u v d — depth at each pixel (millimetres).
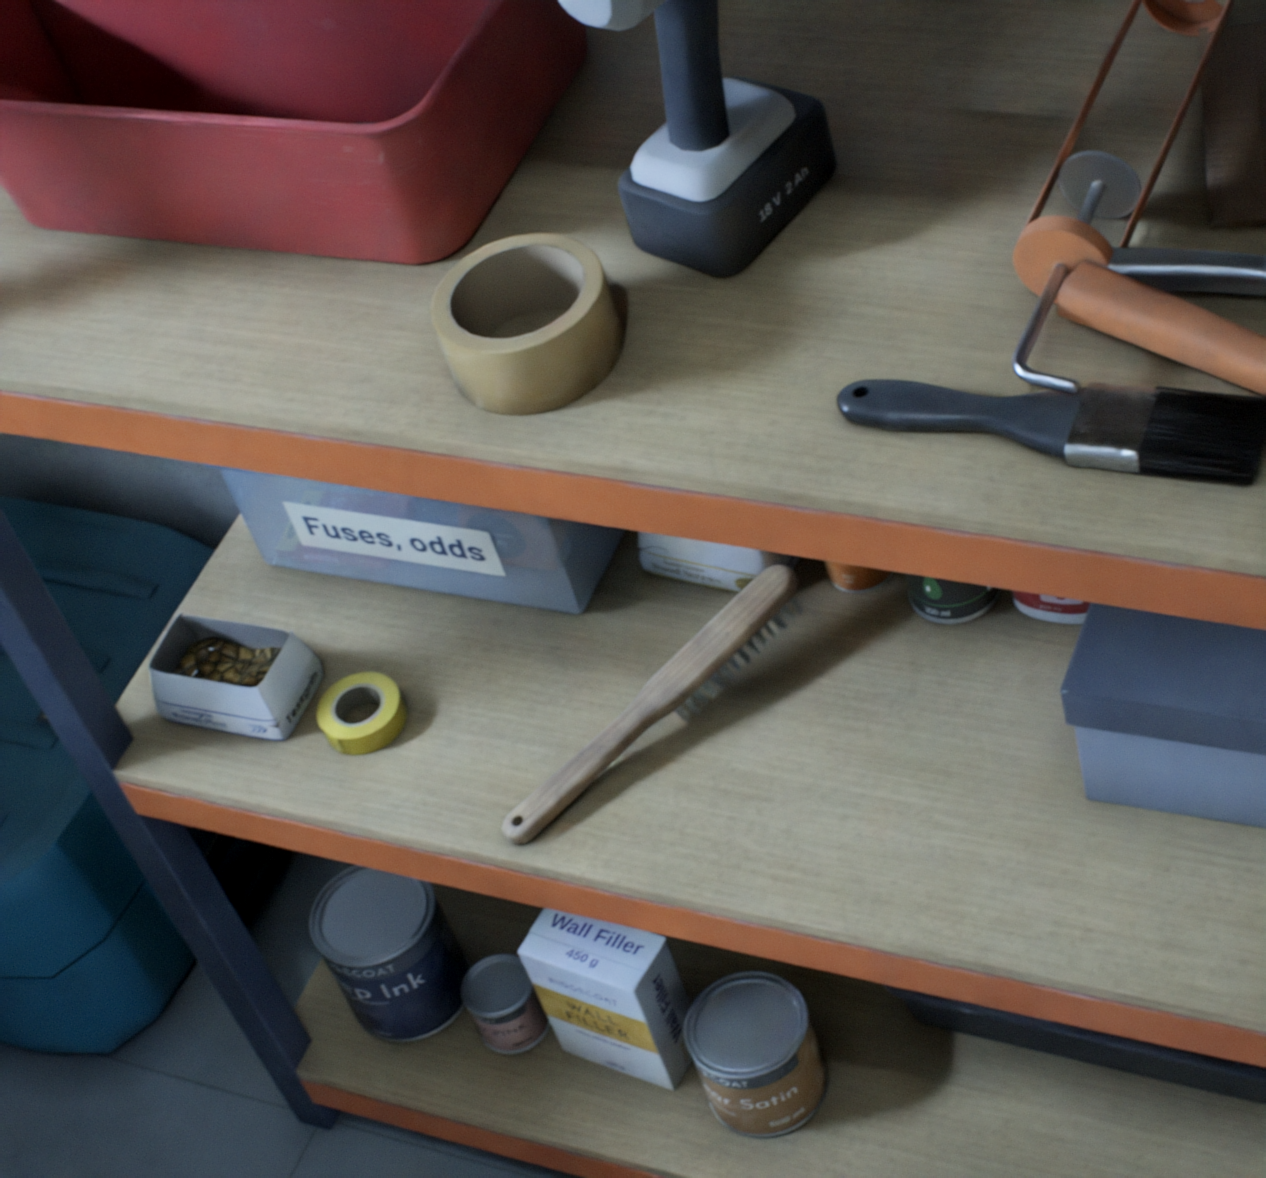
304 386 1474
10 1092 2371
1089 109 1443
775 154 1441
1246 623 1267
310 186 1493
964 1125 2017
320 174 1479
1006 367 1357
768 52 1590
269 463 1497
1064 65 1517
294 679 1871
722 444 1366
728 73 1584
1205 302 1357
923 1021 2079
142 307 1559
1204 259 1339
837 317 1412
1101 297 1327
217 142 1489
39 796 2233
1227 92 1462
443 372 1455
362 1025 2206
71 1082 2363
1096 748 1633
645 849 1734
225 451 1506
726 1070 1990
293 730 1878
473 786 1805
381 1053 2187
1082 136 1470
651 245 1470
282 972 2396
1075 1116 2000
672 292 1457
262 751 1871
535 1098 2123
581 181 1544
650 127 1565
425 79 1557
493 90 1509
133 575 2395
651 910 1725
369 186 1472
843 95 1544
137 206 1574
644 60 1613
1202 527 1253
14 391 1552
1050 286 1346
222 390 1488
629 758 1790
